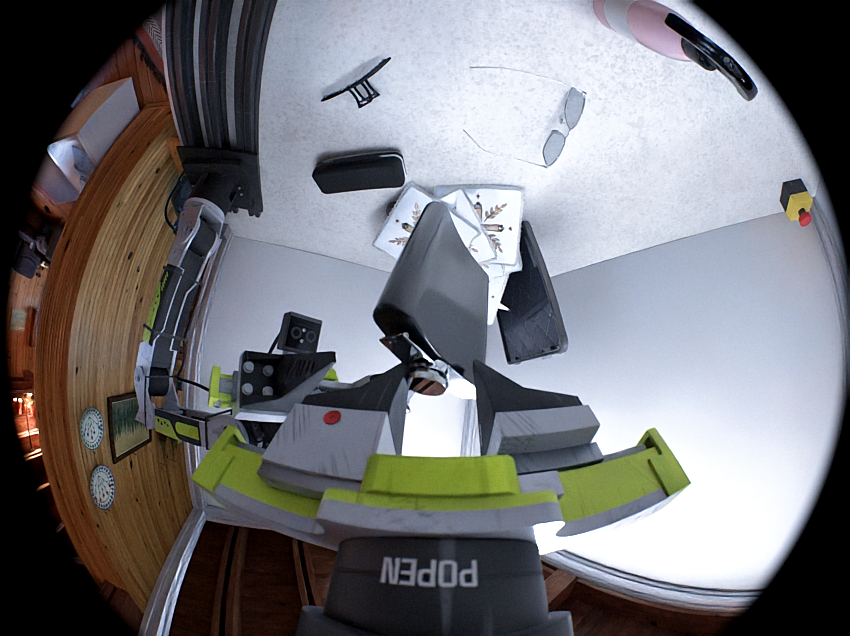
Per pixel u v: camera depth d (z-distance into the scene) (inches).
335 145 11.74
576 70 5.00
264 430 8.16
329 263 28.26
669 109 4.14
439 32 4.62
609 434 18.09
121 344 19.53
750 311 7.00
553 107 7.66
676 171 7.61
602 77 4.73
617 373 18.89
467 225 17.03
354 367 28.58
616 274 20.14
